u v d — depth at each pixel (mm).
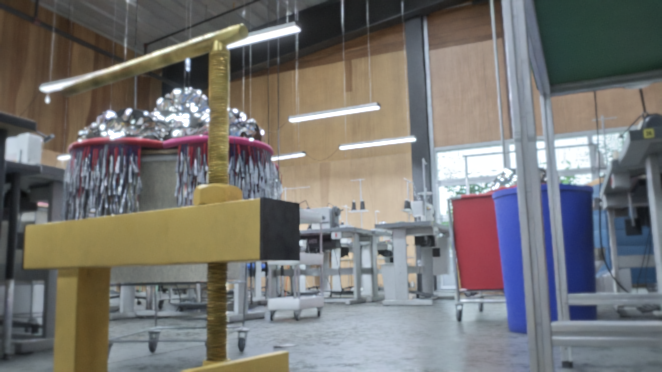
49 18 9468
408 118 10157
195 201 520
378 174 10246
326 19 10776
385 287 5758
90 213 3403
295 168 10961
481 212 3301
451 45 10005
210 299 504
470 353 1995
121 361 1975
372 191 10249
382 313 4172
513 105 834
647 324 724
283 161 11092
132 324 3603
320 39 10770
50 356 2123
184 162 1846
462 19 9986
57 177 2333
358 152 10465
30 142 2679
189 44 563
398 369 1701
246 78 11716
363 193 10315
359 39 10776
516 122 829
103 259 567
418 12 9997
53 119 9394
